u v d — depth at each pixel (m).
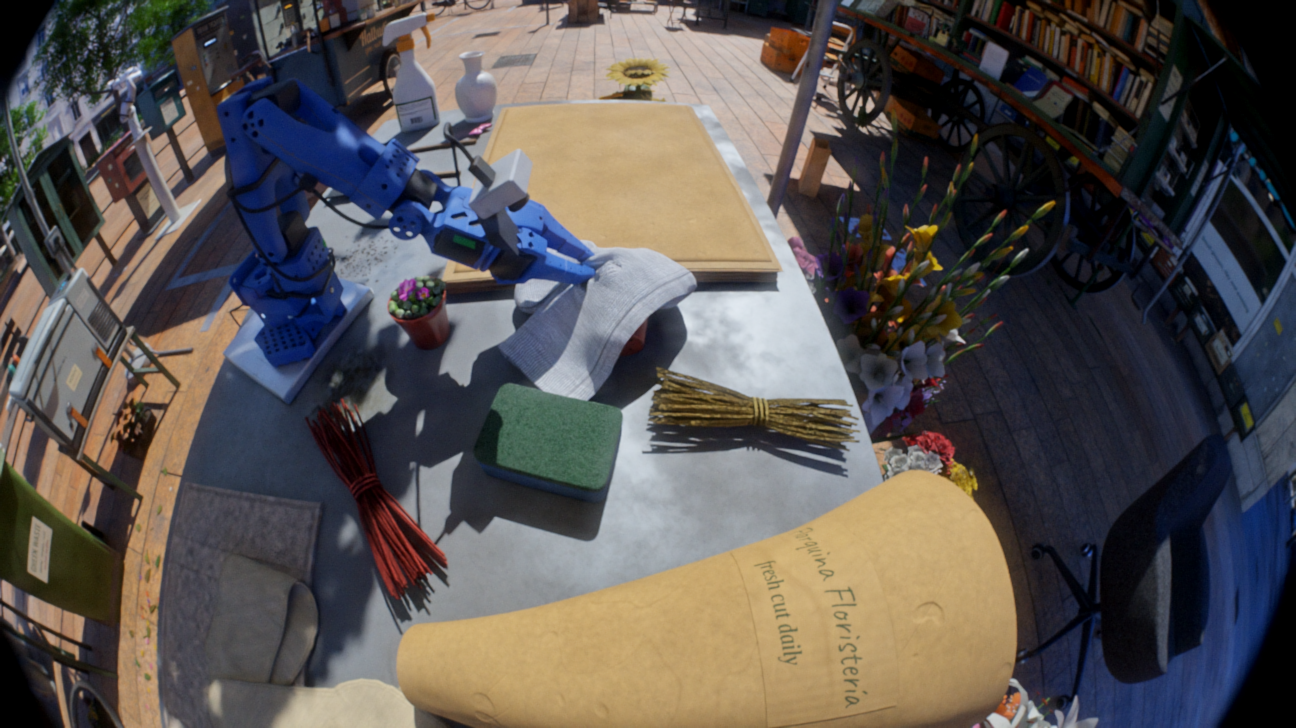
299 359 0.329
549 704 0.149
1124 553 0.545
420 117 0.631
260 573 0.211
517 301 0.379
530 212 0.311
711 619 0.159
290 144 0.182
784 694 0.129
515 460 0.276
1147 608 0.359
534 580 0.259
